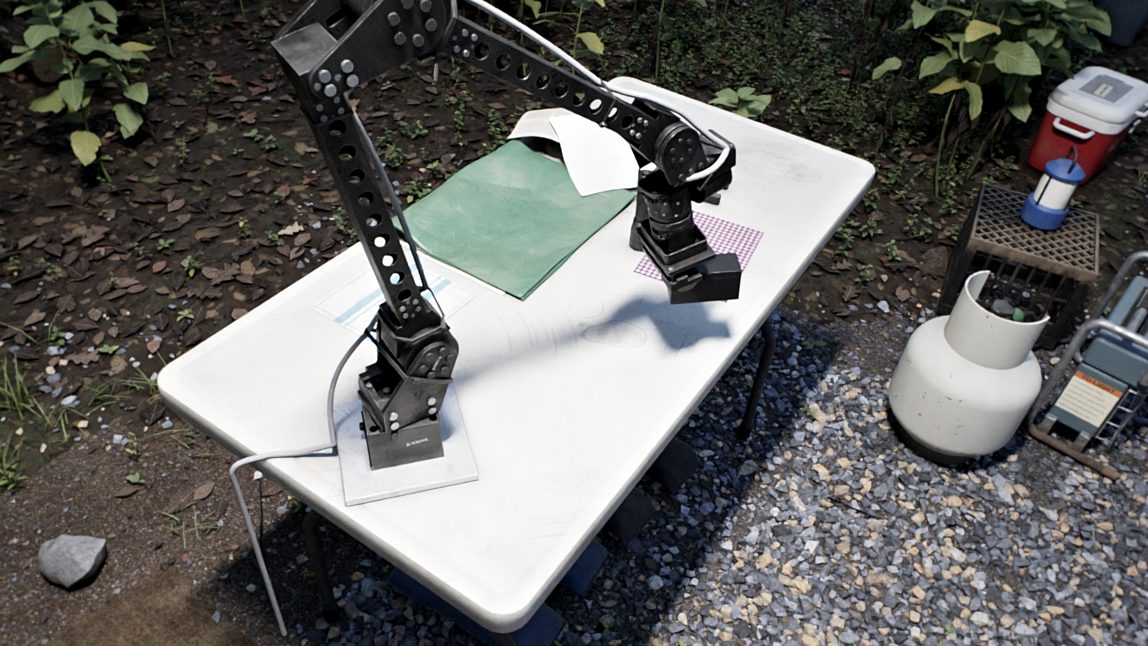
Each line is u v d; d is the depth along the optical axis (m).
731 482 2.011
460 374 1.174
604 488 1.046
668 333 1.268
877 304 2.554
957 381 1.899
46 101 2.538
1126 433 2.219
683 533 1.890
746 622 1.733
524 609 0.924
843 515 1.958
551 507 1.019
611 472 1.066
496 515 1.005
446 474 1.031
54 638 1.624
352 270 1.327
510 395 1.151
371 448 1.000
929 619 1.777
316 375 1.154
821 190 1.599
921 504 1.991
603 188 1.525
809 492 1.996
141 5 3.584
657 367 1.212
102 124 2.982
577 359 1.213
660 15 3.316
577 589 1.722
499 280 1.322
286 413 1.100
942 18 4.252
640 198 1.357
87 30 2.612
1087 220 2.462
